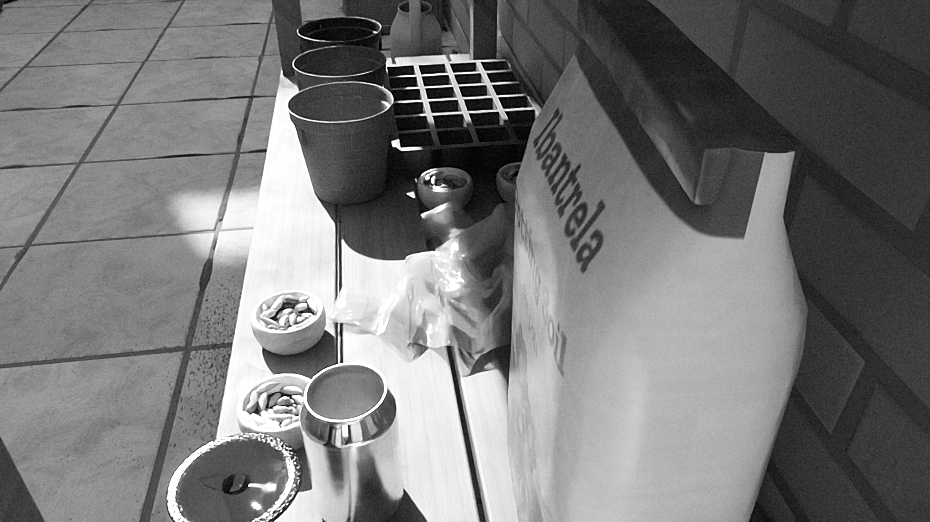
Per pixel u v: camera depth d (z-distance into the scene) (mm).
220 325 1038
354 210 908
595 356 311
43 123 1622
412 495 554
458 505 546
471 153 964
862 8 399
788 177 254
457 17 2030
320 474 492
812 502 491
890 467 410
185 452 847
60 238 1229
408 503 548
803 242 474
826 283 454
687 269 277
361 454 475
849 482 450
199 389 933
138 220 1277
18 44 2078
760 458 342
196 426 881
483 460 582
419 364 675
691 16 606
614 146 343
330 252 830
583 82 406
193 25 2234
